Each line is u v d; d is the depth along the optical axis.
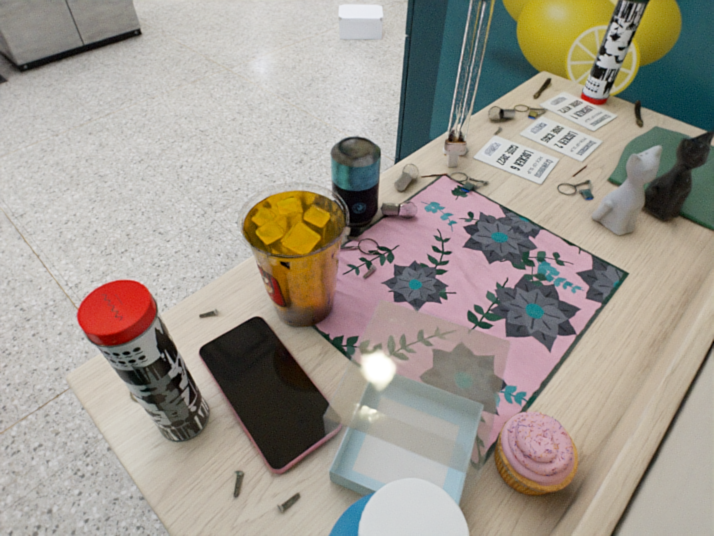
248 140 2.399
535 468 0.341
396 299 0.503
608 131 0.739
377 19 3.177
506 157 0.682
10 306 1.664
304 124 2.509
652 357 0.459
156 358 0.311
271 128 2.479
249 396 0.416
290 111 2.599
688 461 0.259
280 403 0.412
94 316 0.283
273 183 2.161
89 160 2.267
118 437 0.398
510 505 0.366
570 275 0.530
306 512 0.361
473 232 0.575
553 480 0.342
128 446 0.393
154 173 2.202
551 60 0.952
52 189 2.113
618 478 0.304
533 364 0.451
